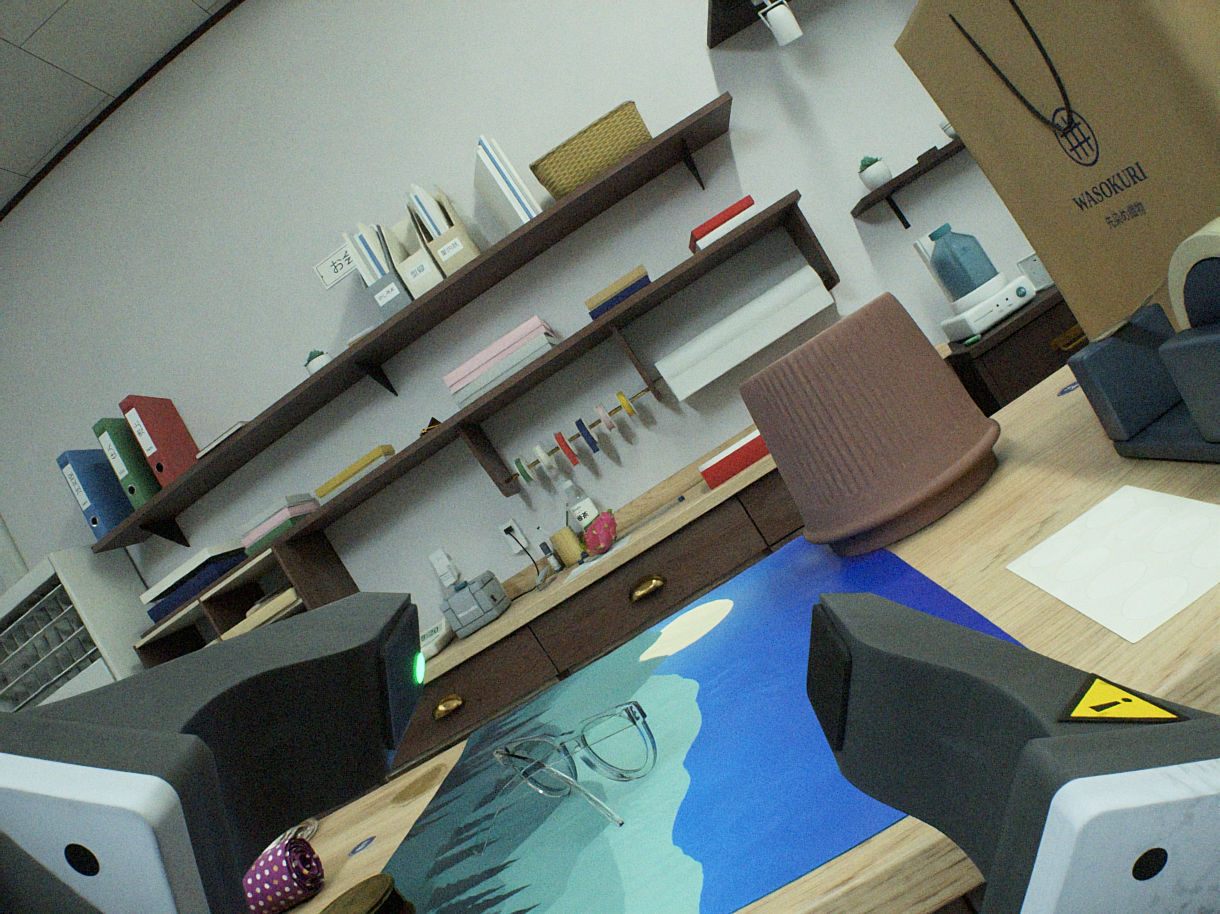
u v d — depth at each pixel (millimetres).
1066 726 74
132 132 2494
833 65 2229
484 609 2095
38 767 50
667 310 2318
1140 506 396
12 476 2610
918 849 268
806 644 541
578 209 2167
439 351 2400
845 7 2214
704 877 334
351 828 802
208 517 2515
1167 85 394
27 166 2469
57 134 2439
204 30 2437
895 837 280
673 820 407
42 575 2216
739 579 831
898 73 2207
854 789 330
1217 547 306
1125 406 453
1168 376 449
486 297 2377
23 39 1980
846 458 627
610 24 2297
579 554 2264
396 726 109
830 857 293
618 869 388
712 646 677
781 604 669
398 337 2272
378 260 2170
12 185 2496
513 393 2249
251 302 2464
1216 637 255
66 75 2231
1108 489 447
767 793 375
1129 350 451
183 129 2470
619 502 2359
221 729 84
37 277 2562
